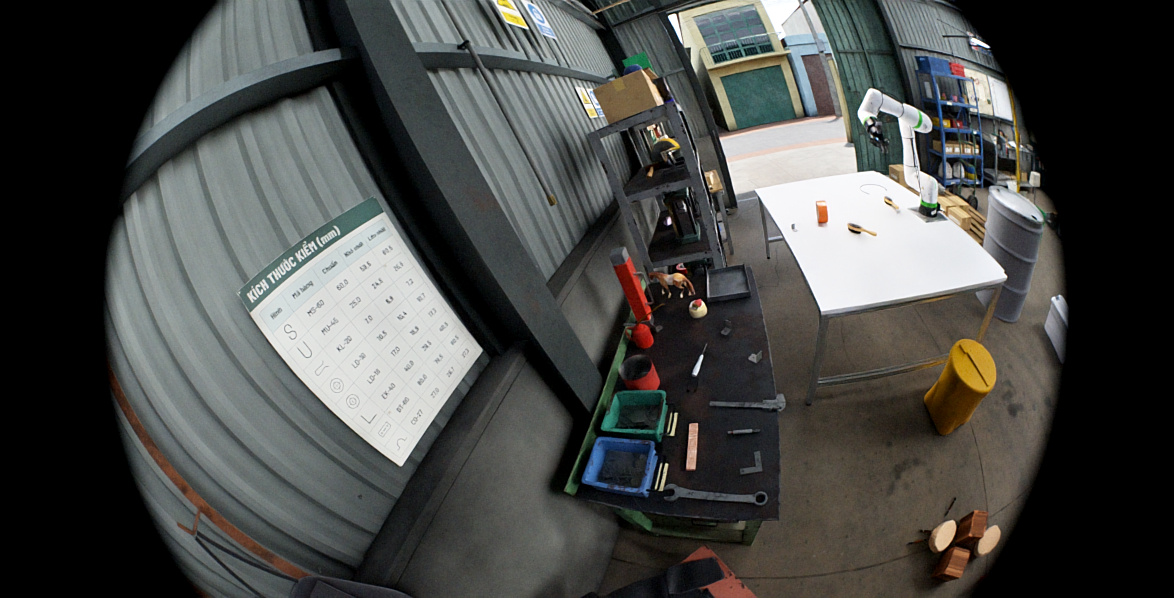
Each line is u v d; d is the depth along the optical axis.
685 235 1.552
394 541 0.419
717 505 0.561
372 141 0.534
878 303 0.767
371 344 0.538
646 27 2.578
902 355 1.054
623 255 1.061
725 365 0.904
